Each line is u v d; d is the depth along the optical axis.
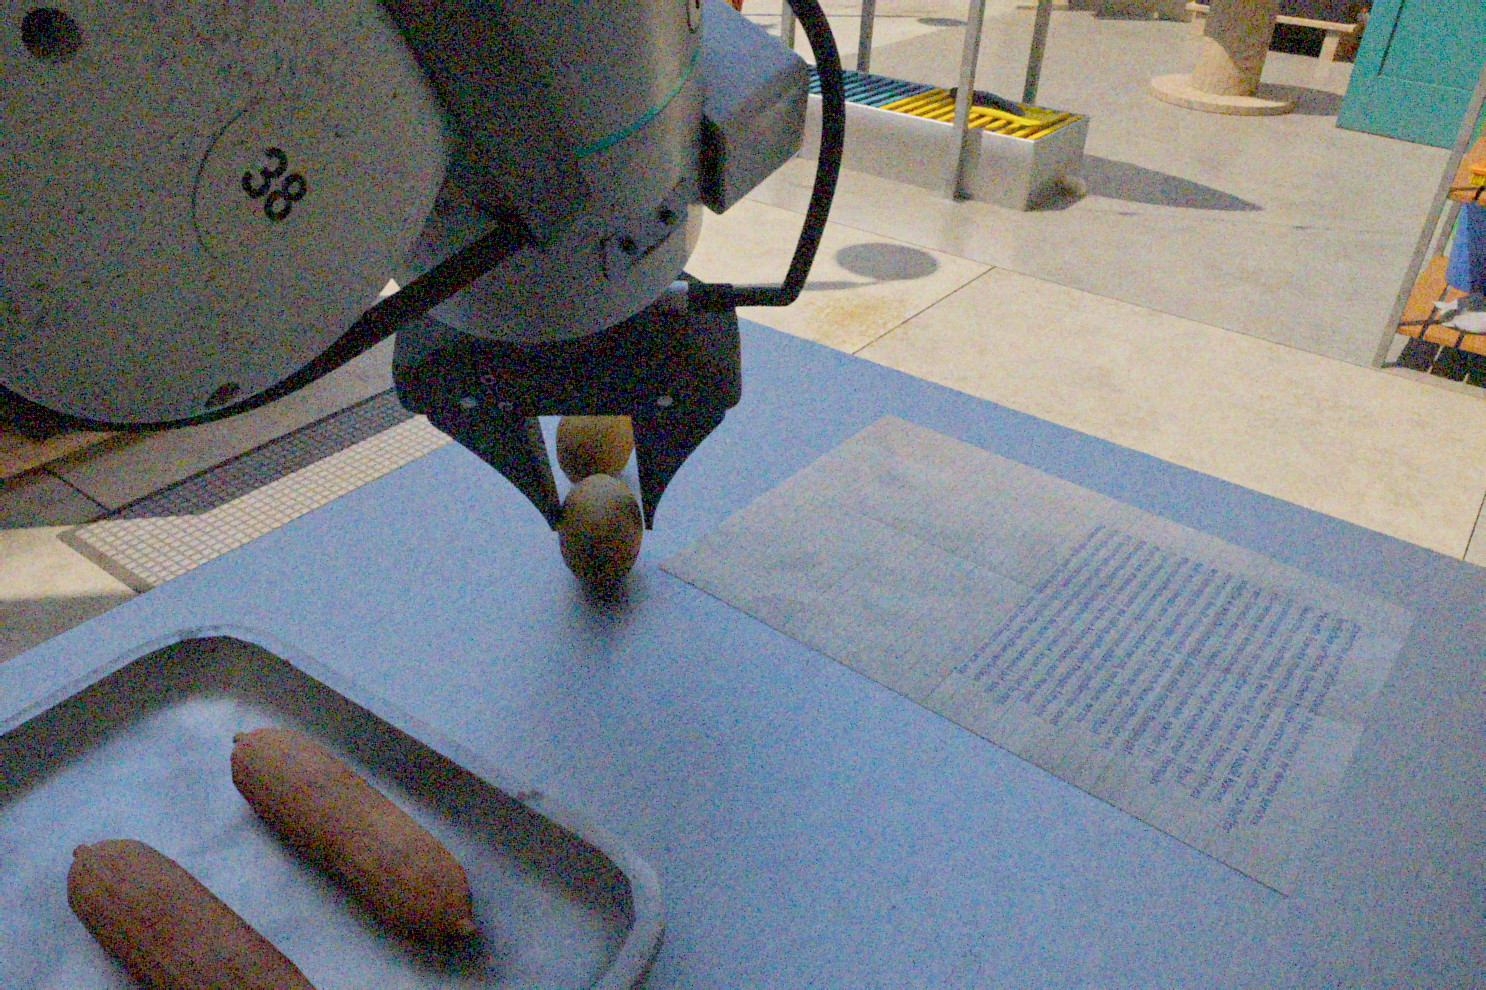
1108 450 0.657
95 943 0.356
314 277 0.201
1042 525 0.586
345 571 0.530
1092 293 3.224
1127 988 0.361
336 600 0.511
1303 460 2.452
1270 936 0.380
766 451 0.640
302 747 0.391
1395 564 0.570
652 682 0.473
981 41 6.362
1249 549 0.576
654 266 0.309
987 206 3.846
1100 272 3.357
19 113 0.141
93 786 0.410
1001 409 0.695
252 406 0.221
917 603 0.526
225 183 0.172
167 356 0.183
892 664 0.489
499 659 0.482
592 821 0.379
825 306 3.066
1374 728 0.467
